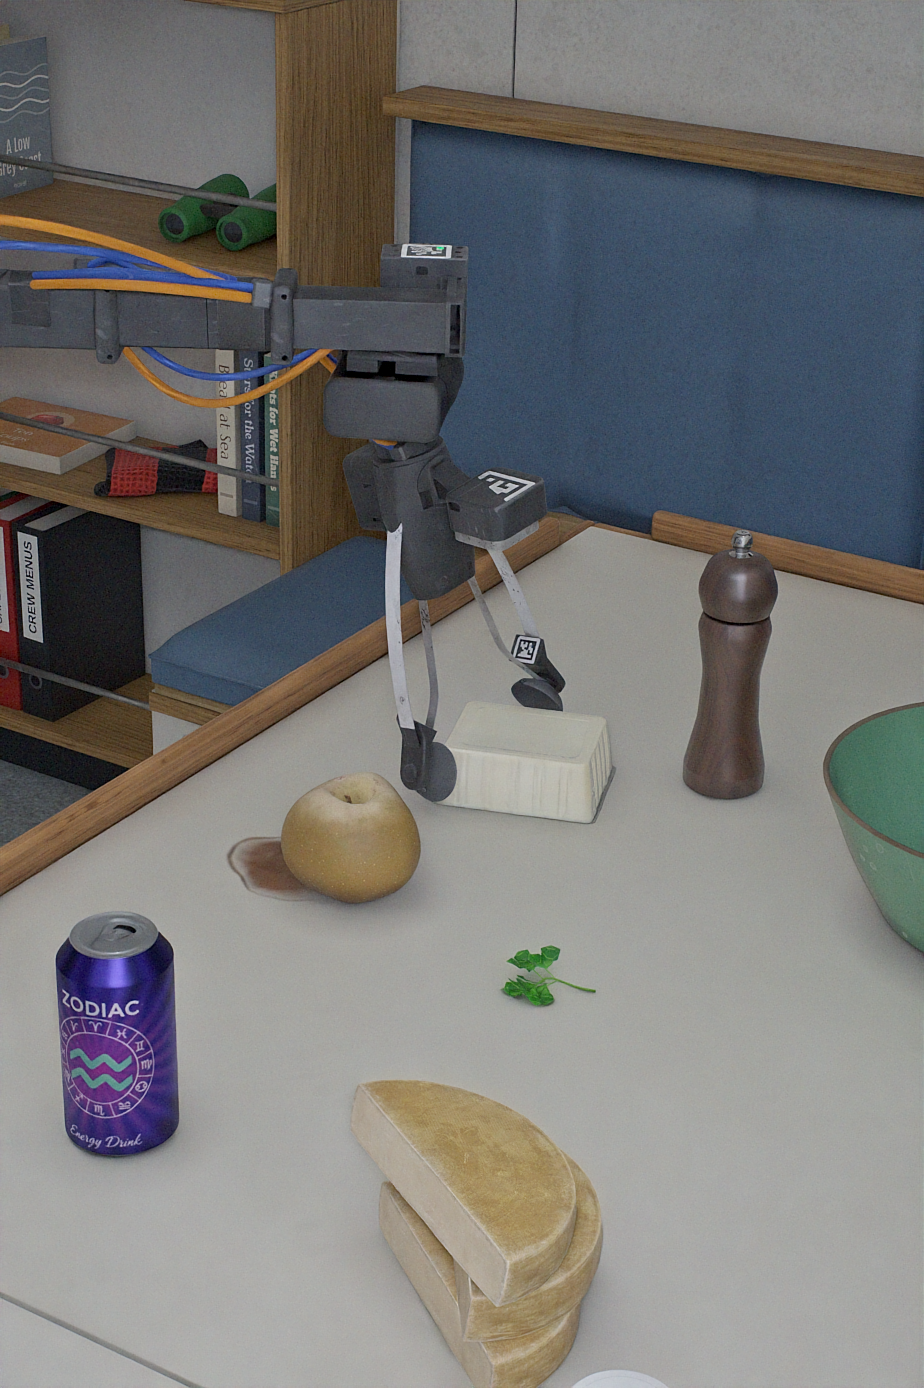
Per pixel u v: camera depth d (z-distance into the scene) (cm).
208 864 148.6
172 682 249.9
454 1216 104.9
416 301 136.7
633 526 270.8
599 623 184.9
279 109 255.7
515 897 145.8
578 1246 107.3
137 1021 116.9
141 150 295.4
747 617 152.6
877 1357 108.5
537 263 262.7
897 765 148.3
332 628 251.9
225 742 161.8
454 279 139.9
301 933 141.3
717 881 148.3
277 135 257.1
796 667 178.2
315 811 142.1
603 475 268.3
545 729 158.5
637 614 186.7
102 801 151.1
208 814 154.7
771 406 253.8
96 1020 116.5
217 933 141.1
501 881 147.6
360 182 270.9
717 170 249.5
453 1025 132.7
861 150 244.9
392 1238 114.2
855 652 181.0
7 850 144.4
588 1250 107.2
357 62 264.4
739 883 148.1
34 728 311.8
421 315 136.8
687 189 249.7
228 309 136.3
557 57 261.5
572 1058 130.0
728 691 155.4
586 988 136.0
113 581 315.8
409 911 144.0
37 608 306.5
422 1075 128.1
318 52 257.4
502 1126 110.1
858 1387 106.6
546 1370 105.9
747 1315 110.9
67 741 309.3
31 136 295.9
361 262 275.2
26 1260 113.2
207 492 294.2
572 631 183.3
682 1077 128.6
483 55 266.3
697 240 251.0
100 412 314.9
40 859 146.8
